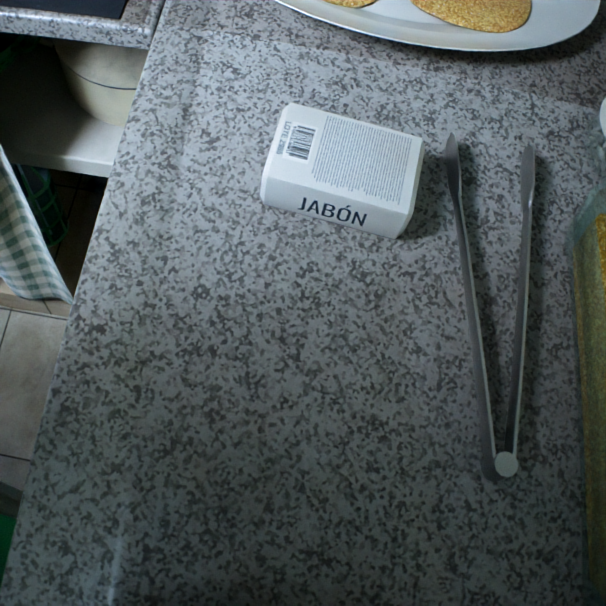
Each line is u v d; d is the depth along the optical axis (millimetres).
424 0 547
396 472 413
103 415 410
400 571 391
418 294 459
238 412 418
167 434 410
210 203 471
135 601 372
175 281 447
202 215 467
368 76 526
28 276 1176
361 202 439
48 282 1207
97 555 380
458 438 424
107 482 396
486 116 522
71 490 392
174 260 453
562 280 473
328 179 441
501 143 513
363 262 464
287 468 408
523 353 429
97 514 389
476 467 418
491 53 549
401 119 513
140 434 408
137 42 540
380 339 444
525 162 491
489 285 466
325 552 392
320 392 428
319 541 394
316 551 392
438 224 481
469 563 396
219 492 400
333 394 428
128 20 529
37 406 1304
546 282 471
